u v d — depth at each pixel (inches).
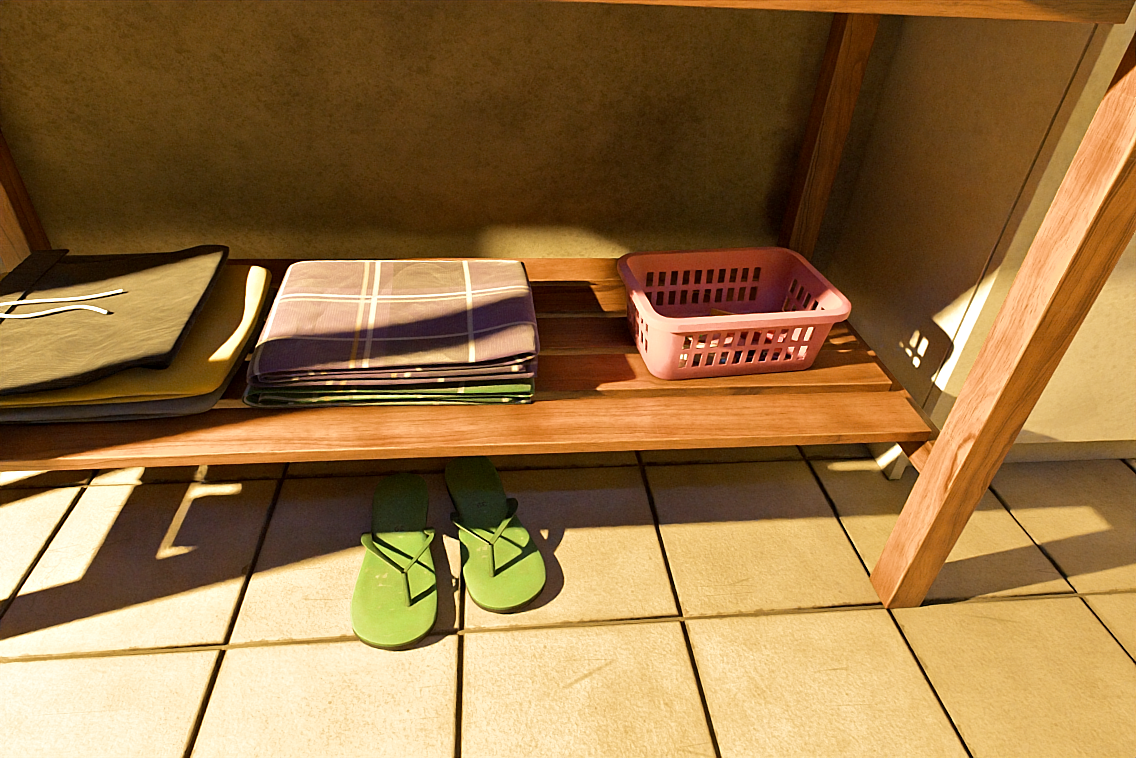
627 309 32.83
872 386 30.87
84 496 34.52
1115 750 26.43
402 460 37.71
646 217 41.36
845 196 41.86
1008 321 23.40
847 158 40.42
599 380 29.93
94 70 33.75
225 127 35.93
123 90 34.41
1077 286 21.46
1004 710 27.53
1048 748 26.37
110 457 24.69
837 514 36.12
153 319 28.22
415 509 34.14
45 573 30.70
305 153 37.12
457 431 26.70
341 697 26.69
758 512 35.78
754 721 26.68
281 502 34.80
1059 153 26.76
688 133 38.59
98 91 34.32
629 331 33.39
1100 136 19.74
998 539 35.05
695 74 36.74
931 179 34.05
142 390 25.55
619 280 37.87
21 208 35.37
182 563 31.47
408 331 29.27
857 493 37.30
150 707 26.04
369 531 33.52
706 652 29.02
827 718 26.92
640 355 31.70
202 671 27.30
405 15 33.71
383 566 31.23
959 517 27.74
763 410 28.72
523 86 36.22
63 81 33.90
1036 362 23.18
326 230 39.81
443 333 29.18
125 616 29.13
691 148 39.12
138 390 25.54
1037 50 27.34
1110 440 39.69
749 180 40.62
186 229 38.94
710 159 39.62
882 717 27.06
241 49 33.86
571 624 30.03
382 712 26.29
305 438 25.96
